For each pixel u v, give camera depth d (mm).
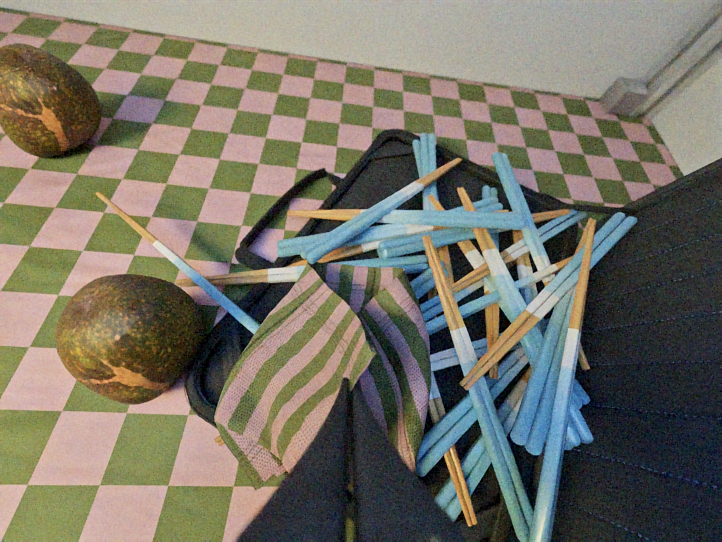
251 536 70
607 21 370
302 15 376
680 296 200
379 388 203
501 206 270
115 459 195
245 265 257
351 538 191
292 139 343
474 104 416
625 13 362
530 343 197
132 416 206
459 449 212
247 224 285
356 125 367
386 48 406
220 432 188
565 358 174
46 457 191
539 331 203
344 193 304
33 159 289
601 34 383
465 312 217
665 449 161
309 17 377
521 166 370
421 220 250
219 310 246
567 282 212
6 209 263
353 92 396
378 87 407
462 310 217
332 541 69
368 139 359
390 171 325
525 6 359
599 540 163
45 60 243
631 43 391
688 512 140
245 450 186
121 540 178
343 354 174
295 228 290
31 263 244
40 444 194
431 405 208
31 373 210
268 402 191
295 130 351
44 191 275
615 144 413
